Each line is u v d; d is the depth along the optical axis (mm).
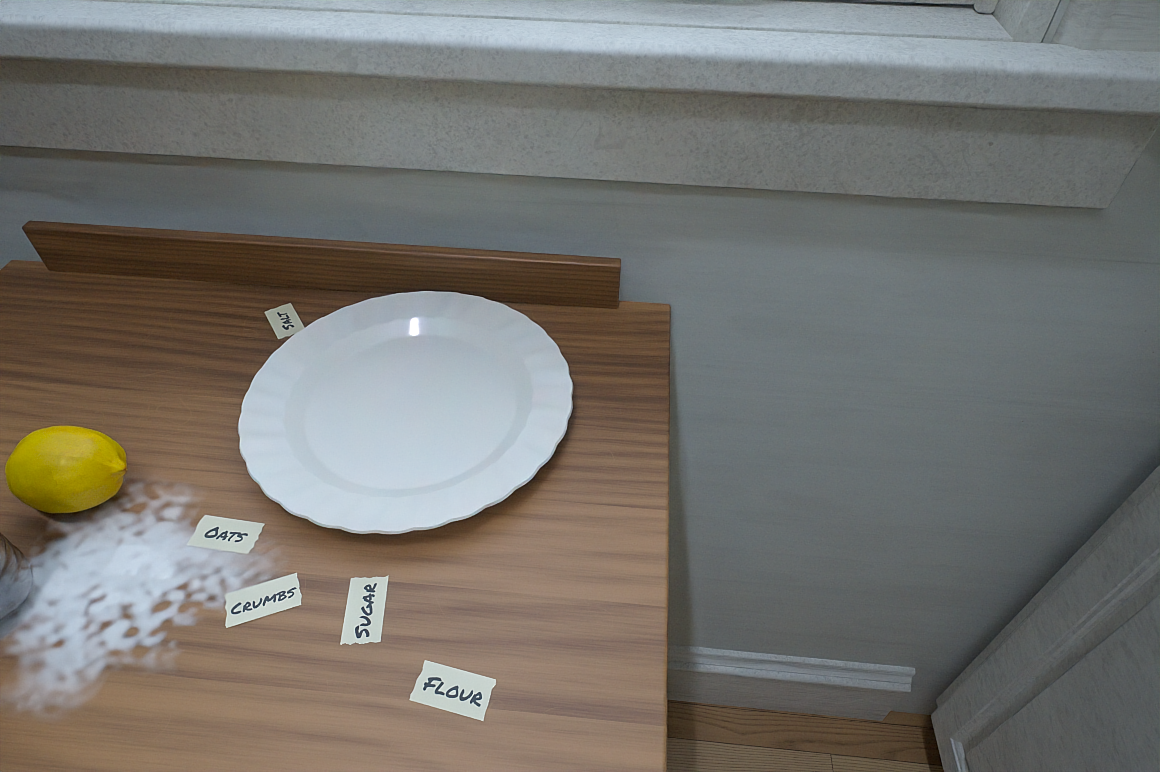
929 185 519
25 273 630
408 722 372
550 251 612
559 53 451
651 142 516
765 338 658
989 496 789
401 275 597
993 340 635
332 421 504
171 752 361
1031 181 510
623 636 405
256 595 419
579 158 530
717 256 600
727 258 600
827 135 500
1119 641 703
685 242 593
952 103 452
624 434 508
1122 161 493
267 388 512
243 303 604
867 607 982
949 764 1016
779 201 558
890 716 1211
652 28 465
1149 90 433
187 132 545
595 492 473
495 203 584
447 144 532
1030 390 673
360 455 483
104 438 447
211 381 540
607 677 389
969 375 667
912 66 438
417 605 417
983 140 492
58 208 629
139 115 539
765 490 819
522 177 565
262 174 585
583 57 450
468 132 524
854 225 567
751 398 715
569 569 434
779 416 730
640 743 366
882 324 634
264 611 413
